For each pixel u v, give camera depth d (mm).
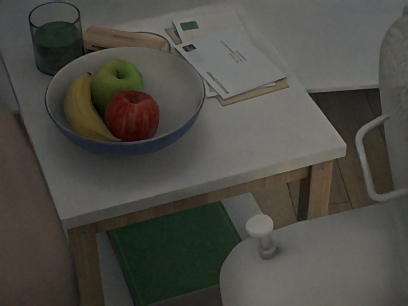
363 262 770
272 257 794
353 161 2109
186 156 1307
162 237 1635
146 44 1444
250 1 2192
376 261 767
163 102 1357
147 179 1273
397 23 769
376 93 2298
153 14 2155
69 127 1298
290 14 2147
